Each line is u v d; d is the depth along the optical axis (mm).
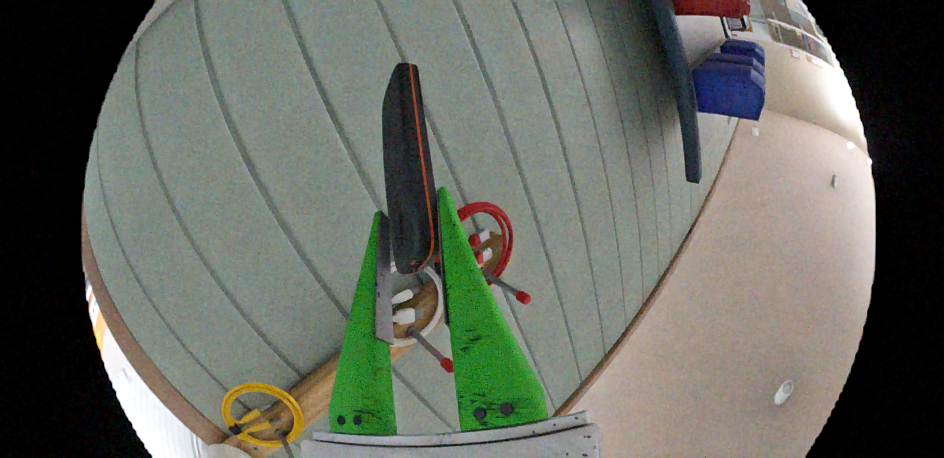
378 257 166
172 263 223
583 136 550
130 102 138
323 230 331
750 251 1476
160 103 176
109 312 141
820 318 851
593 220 619
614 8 547
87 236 99
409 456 101
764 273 1312
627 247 736
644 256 812
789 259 1258
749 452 663
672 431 978
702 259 1622
